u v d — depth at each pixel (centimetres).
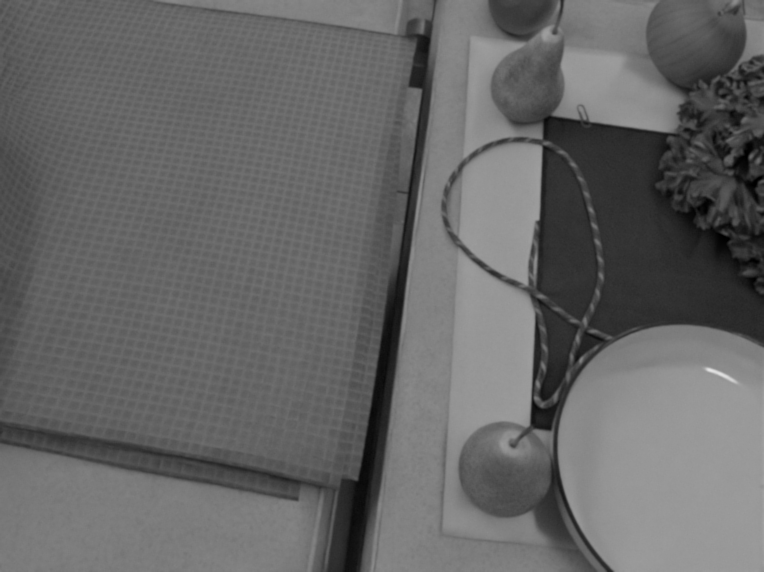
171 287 68.4
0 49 76.8
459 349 69.5
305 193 73.1
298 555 61.8
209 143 75.3
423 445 65.8
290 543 61.9
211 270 69.3
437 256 73.7
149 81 78.1
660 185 76.2
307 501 63.6
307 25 83.2
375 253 71.3
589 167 78.6
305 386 65.0
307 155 74.9
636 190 77.7
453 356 69.2
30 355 64.8
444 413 67.1
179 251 70.0
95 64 78.7
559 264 73.6
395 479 64.8
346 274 70.0
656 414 66.5
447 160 78.7
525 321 71.0
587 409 65.9
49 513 61.9
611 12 88.6
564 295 72.2
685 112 77.4
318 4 87.0
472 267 73.1
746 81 75.9
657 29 79.1
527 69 74.4
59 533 61.3
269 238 70.8
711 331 65.9
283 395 64.5
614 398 66.6
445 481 64.3
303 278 69.3
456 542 62.5
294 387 64.9
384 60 81.1
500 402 67.5
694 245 75.2
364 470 109.2
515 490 58.0
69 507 62.2
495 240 74.5
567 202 76.7
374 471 67.1
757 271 71.4
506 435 55.3
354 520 106.1
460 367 68.7
